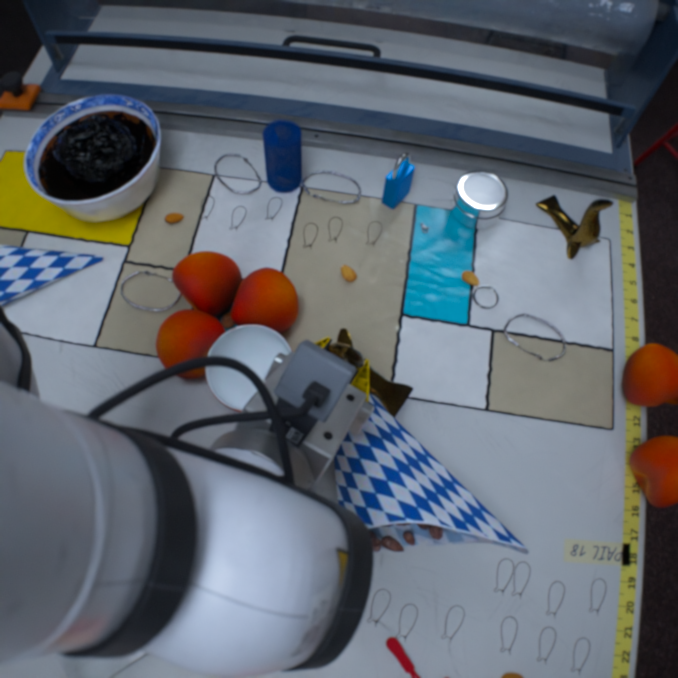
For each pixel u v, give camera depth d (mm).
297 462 352
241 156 738
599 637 529
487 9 631
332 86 787
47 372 625
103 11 852
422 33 2086
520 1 613
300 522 213
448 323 653
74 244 685
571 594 546
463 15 650
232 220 700
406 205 712
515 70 810
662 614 1341
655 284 1699
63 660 499
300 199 712
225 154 735
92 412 232
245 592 185
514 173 721
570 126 771
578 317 659
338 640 241
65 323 646
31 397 150
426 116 770
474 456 599
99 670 497
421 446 571
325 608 213
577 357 640
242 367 279
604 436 608
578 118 778
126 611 163
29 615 119
